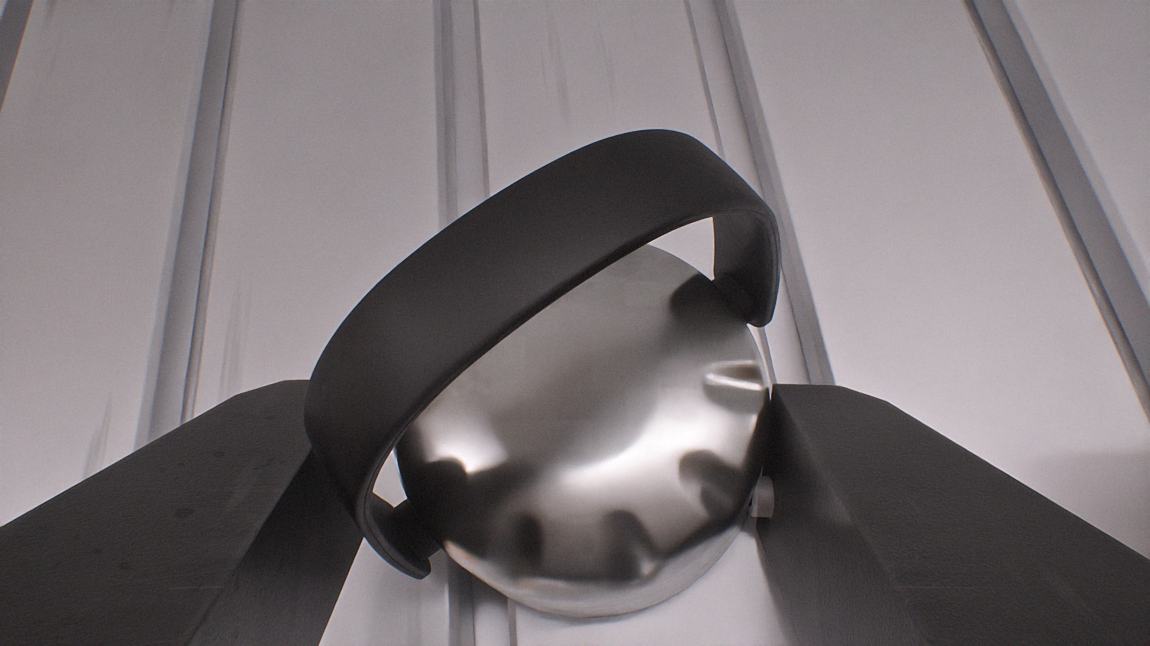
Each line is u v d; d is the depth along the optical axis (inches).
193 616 2.53
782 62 6.40
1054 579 2.81
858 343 5.27
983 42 6.86
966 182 5.72
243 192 6.41
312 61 6.98
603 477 3.99
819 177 5.88
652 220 2.86
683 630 4.61
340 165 6.42
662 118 6.28
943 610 2.63
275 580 3.14
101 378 5.78
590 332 4.34
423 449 4.24
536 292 2.72
